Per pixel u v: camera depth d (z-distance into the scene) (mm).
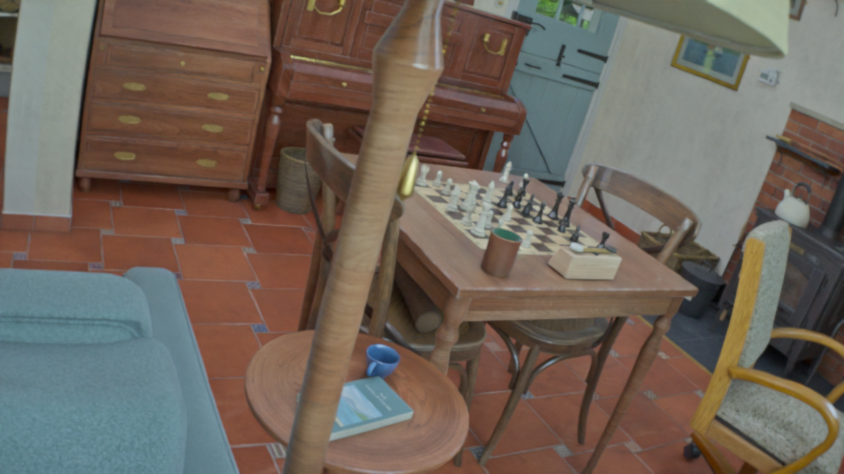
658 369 2883
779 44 243
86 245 2469
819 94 3400
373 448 1062
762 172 3764
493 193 2011
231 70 2966
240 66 2978
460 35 3542
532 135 4646
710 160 4118
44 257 2284
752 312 1674
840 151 3265
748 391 1833
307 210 3434
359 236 408
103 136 2819
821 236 3062
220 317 2305
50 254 2318
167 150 2997
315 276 2059
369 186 396
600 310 1604
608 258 1548
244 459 1694
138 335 695
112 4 2667
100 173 2879
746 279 1671
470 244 1548
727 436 1753
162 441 618
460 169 2169
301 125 3438
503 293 1369
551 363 1895
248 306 2432
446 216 1685
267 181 3478
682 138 4326
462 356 1694
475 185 1753
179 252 2656
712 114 4105
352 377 1236
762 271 1664
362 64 3381
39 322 628
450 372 2407
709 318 3663
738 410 1758
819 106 3403
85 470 584
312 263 2043
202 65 2890
